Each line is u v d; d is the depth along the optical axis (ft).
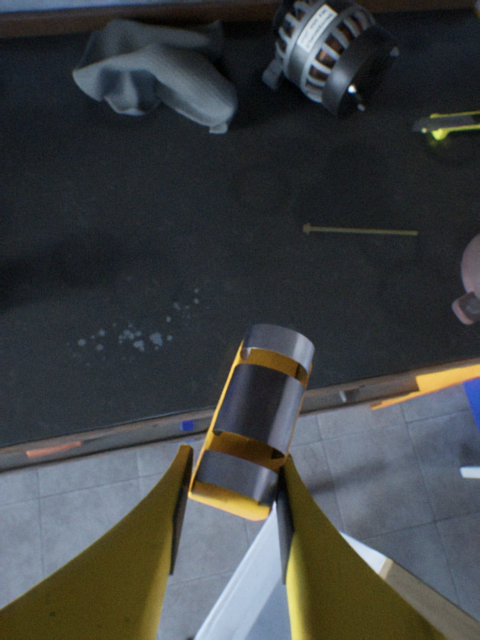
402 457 4.415
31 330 1.673
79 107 2.017
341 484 4.285
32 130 1.957
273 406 0.407
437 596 1.489
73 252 1.788
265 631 3.138
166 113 2.046
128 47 2.115
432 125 2.089
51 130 1.965
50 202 1.851
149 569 0.301
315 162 2.027
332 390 1.730
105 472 4.144
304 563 0.323
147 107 2.032
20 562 3.855
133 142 1.980
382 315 1.812
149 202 1.890
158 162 1.957
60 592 0.274
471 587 4.087
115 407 1.609
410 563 4.111
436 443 4.486
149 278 1.779
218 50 2.115
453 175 2.069
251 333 0.455
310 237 1.900
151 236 1.839
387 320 1.807
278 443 0.403
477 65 2.312
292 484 0.425
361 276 1.861
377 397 3.681
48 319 1.692
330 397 3.649
